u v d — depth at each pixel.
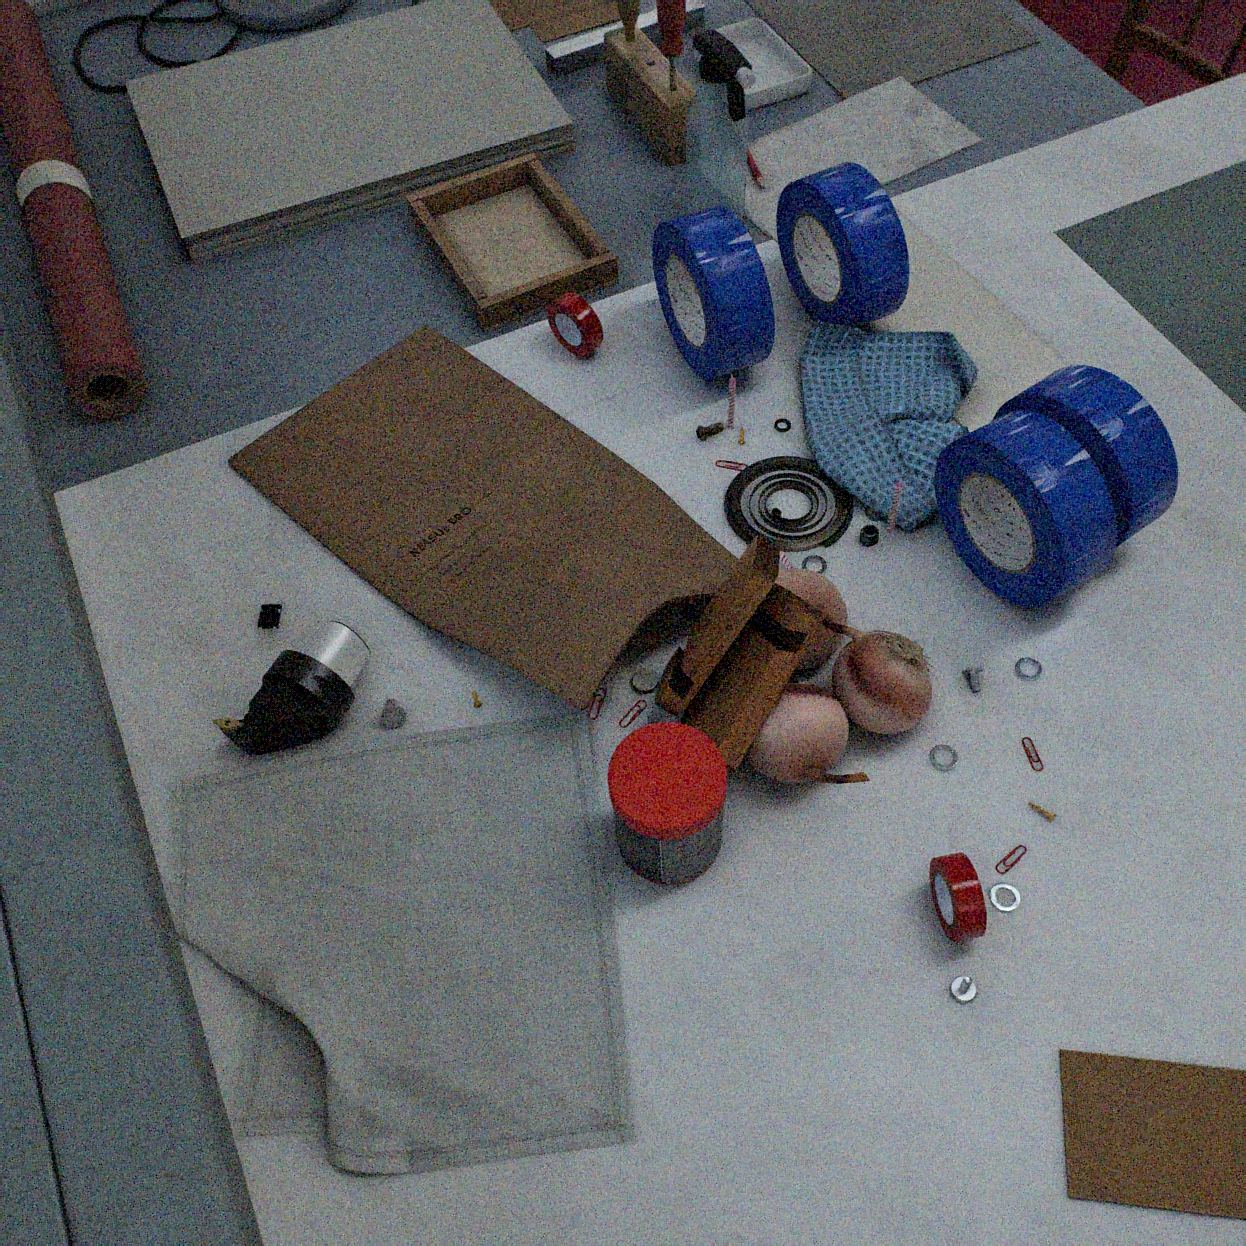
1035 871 0.843
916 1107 0.760
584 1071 0.778
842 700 0.878
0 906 0.572
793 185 1.082
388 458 1.071
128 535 1.038
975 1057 0.776
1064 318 1.145
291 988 0.789
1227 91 1.334
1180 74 2.822
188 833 0.880
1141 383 1.096
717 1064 0.779
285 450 1.081
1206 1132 0.743
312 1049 0.792
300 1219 0.737
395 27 1.440
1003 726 0.907
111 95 1.446
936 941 0.818
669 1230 0.726
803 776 0.849
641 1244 0.723
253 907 0.845
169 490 1.065
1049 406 0.915
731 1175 0.742
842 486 1.024
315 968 0.813
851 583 0.984
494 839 0.869
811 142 1.345
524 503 1.035
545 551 0.958
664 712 0.924
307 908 0.845
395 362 1.138
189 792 0.899
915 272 1.187
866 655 0.869
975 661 0.939
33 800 0.601
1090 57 2.871
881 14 1.482
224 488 1.064
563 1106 0.767
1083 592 0.972
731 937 0.825
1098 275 1.177
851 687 0.867
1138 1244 0.713
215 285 1.250
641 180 1.322
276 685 0.894
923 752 0.897
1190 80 2.808
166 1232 0.491
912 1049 0.780
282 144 1.320
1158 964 0.804
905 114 1.367
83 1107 0.519
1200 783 0.876
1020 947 0.814
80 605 0.689
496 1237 0.727
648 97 1.308
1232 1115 0.748
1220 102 1.323
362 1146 0.748
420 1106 0.770
